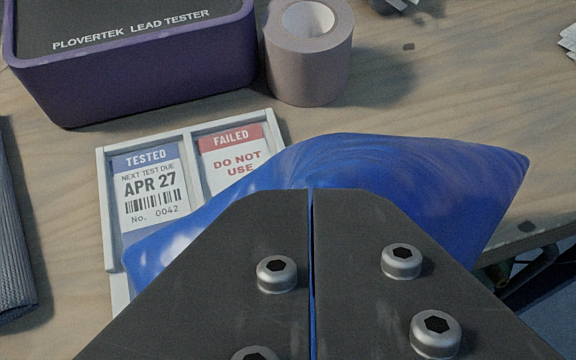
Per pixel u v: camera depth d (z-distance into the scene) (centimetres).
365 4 35.7
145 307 6.6
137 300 6.7
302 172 13.5
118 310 24.1
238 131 29.4
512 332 5.9
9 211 26.3
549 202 26.7
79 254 26.1
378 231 8.1
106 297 24.8
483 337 5.9
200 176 27.8
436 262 7.3
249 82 31.3
